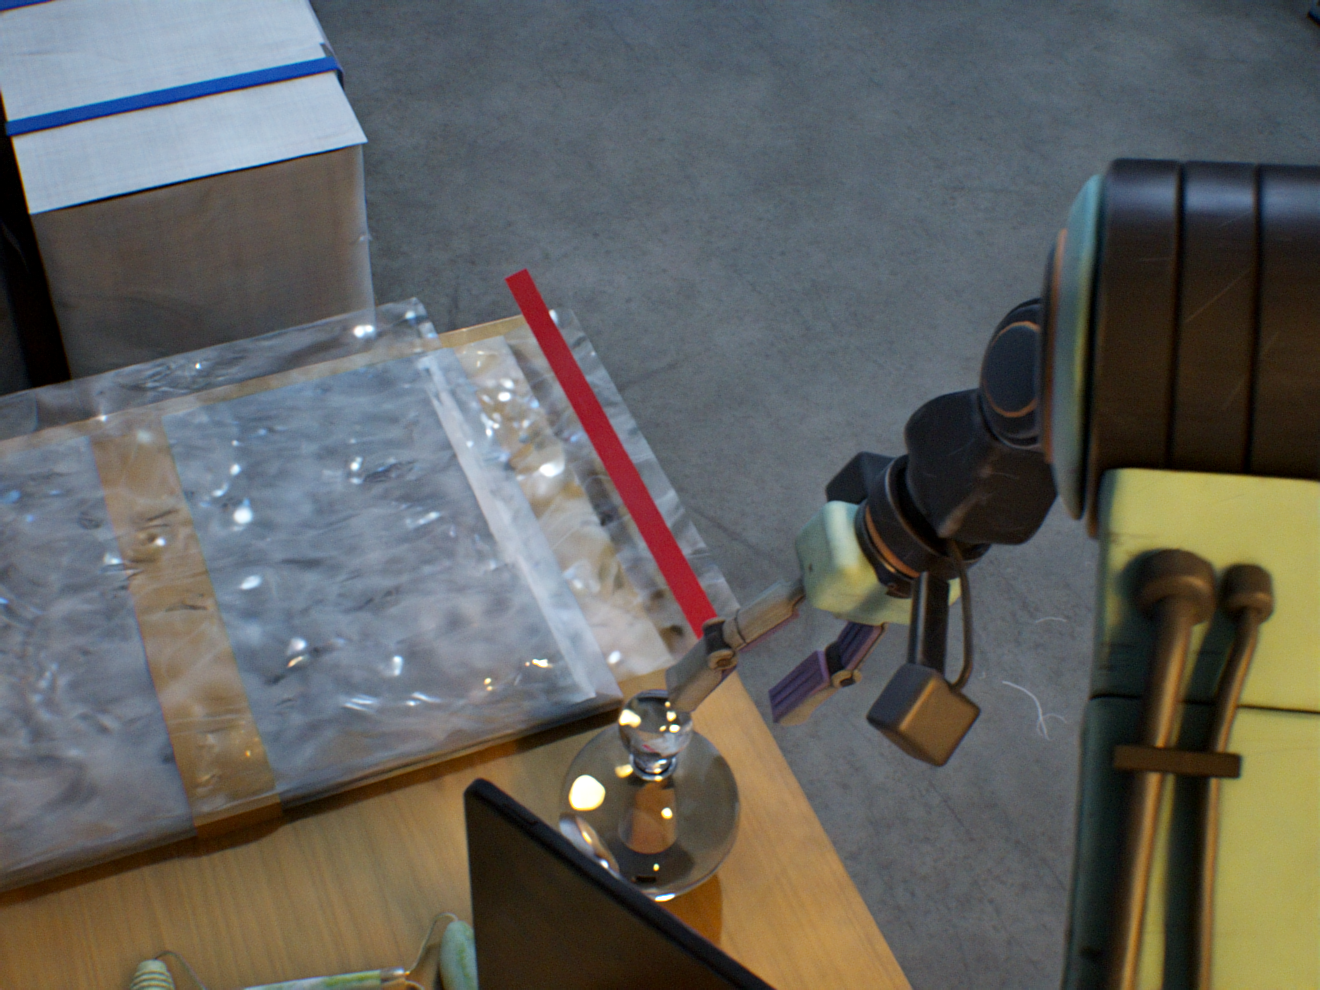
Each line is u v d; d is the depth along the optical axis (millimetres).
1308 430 274
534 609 879
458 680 847
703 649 670
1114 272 281
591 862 579
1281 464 278
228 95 1902
